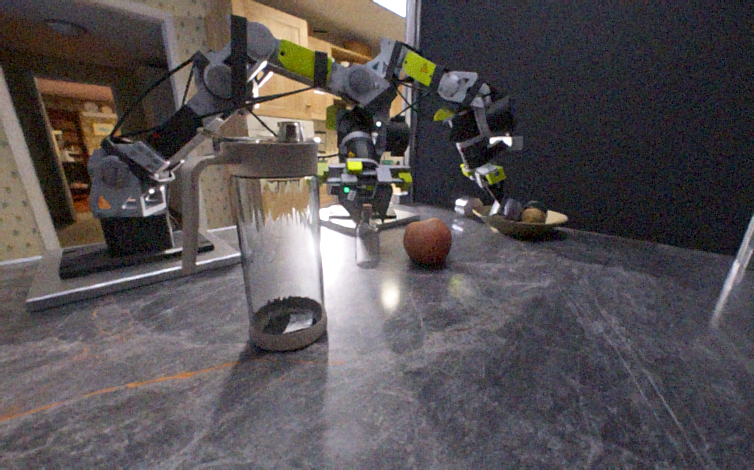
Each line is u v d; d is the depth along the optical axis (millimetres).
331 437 189
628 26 590
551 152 731
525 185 791
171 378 235
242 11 2061
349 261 491
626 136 625
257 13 2133
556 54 684
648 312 348
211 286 392
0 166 1804
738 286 424
